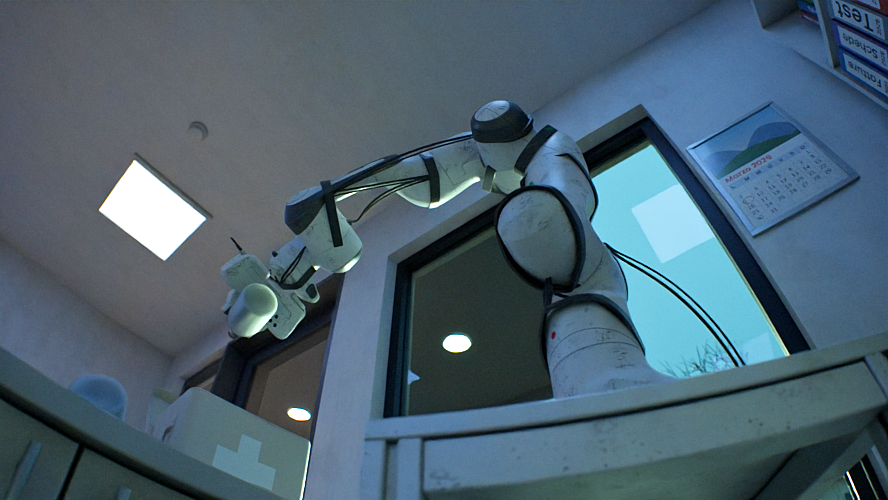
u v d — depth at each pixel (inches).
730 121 52.85
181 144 90.38
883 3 26.08
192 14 72.54
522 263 24.07
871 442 10.56
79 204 99.62
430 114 87.73
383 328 75.90
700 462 9.93
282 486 24.33
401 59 80.34
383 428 11.86
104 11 70.02
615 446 10.26
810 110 45.03
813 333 32.70
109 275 116.07
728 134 51.57
